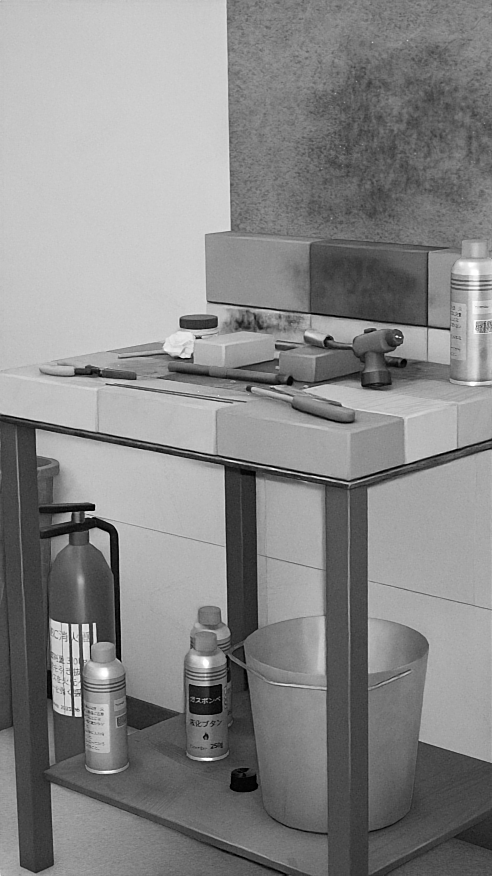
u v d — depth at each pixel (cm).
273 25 290.1
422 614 291.8
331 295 282.8
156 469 328.7
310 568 306.9
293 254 286.7
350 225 286.3
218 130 304.2
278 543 311.0
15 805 310.0
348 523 227.2
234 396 247.3
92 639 315.0
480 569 282.3
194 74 305.7
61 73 328.0
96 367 265.2
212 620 295.6
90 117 324.8
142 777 279.3
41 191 337.2
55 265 338.0
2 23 336.6
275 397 241.9
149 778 278.9
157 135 314.1
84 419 257.1
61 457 346.3
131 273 324.5
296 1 286.1
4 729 344.7
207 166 307.3
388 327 276.2
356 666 232.2
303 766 255.4
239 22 294.9
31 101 334.8
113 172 323.2
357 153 282.9
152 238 319.3
